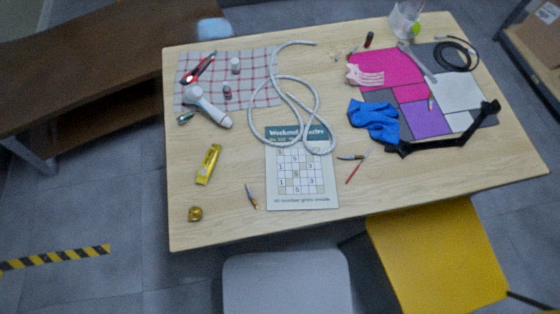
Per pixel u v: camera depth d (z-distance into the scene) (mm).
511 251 1470
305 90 1006
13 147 1376
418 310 957
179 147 914
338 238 1518
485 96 993
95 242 1514
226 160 893
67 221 1561
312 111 956
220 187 856
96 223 1558
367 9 2263
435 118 951
